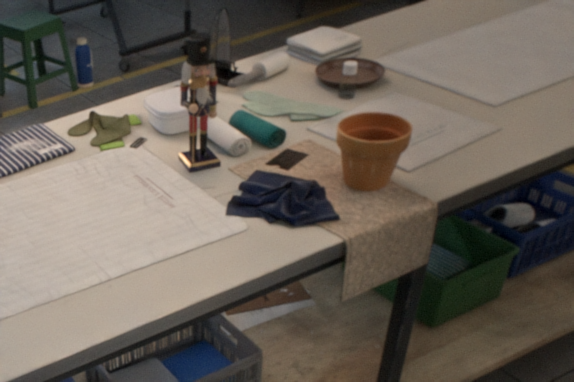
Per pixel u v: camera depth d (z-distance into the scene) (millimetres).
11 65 4544
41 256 1533
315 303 2333
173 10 5453
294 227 1500
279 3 5259
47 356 1293
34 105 4372
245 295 1403
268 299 2373
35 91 4340
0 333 1360
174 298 1372
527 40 2048
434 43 2113
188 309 1356
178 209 1605
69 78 4450
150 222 1579
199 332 2226
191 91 1653
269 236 1487
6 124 4258
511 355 2056
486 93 1831
